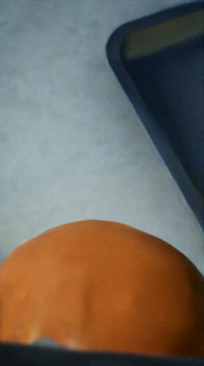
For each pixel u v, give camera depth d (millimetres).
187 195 327
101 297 132
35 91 351
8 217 325
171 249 150
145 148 355
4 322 133
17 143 339
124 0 384
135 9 383
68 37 367
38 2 370
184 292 141
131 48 360
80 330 127
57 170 339
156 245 148
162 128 356
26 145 340
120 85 339
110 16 378
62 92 355
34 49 360
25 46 359
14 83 350
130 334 129
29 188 333
